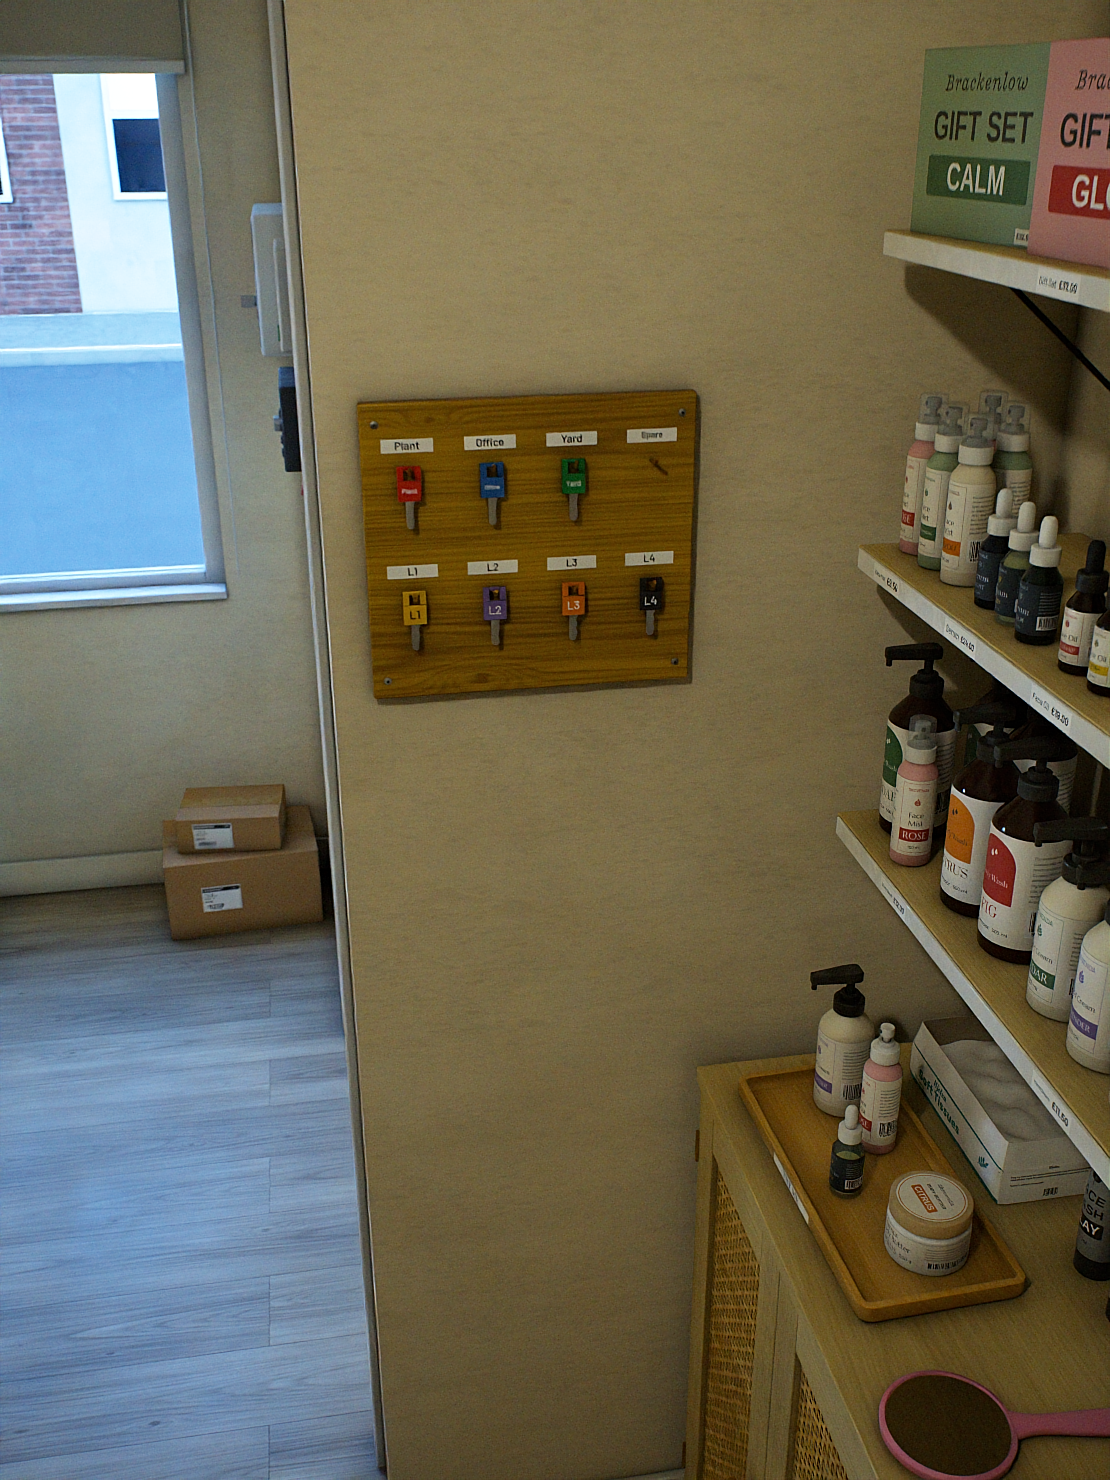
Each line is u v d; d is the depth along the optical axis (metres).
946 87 1.243
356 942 1.614
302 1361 2.321
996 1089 1.614
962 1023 1.680
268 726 3.639
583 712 1.552
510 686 1.509
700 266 1.390
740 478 1.480
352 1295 2.449
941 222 1.275
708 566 1.512
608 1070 1.743
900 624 1.577
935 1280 1.389
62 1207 2.647
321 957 3.413
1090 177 1.041
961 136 1.230
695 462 1.465
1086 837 1.170
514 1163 1.773
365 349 1.366
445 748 1.541
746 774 1.616
